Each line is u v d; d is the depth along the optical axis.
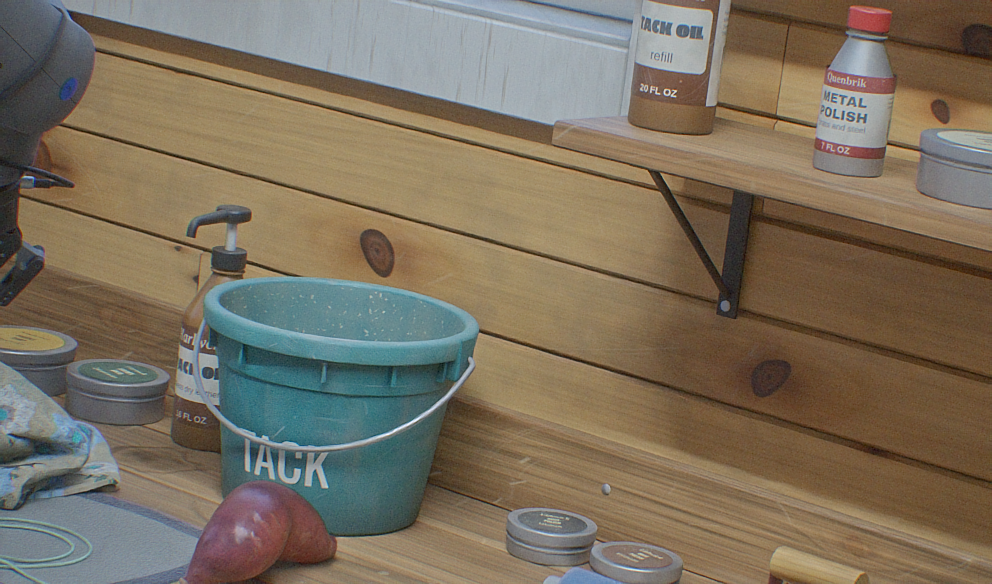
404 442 2.496
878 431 2.429
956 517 2.392
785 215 2.464
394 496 2.514
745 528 2.490
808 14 2.431
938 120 2.366
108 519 2.464
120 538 2.416
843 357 2.442
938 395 2.390
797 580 1.915
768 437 2.496
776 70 2.455
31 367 2.812
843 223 2.430
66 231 2.995
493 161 2.648
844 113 2.243
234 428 2.484
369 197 2.742
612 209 2.572
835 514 2.442
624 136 2.309
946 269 2.375
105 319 2.938
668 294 2.547
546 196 2.615
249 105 2.823
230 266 2.695
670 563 2.455
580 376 2.612
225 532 2.286
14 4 2.263
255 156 2.825
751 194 2.242
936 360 2.390
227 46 2.809
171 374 2.889
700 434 2.539
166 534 2.443
